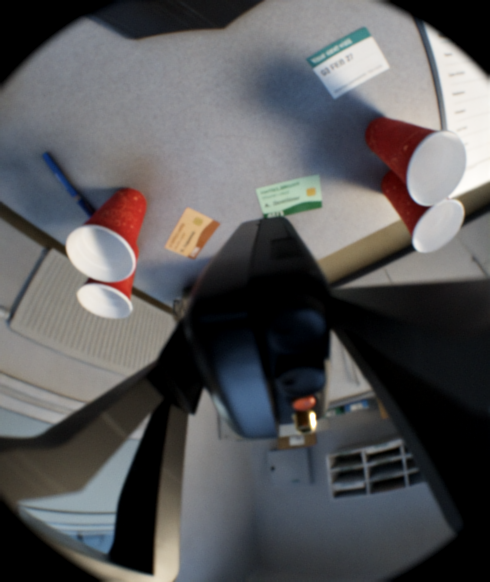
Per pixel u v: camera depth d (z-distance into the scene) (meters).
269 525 1.209
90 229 0.207
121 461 0.955
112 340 1.126
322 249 0.354
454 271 1.002
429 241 0.215
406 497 0.816
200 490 1.133
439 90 0.124
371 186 0.256
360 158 0.224
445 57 0.084
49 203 0.224
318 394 0.056
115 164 0.208
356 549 0.741
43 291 0.851
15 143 0.136
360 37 0.101
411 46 0.092
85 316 1.026
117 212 0.194
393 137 0.147
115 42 0.094
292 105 0.176
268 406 0.051
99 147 0.186
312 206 0.284
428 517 0.617
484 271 0.828
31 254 0.891
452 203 0.168
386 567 0.505
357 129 0.193
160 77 0.139
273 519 1.231
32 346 0.760
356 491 0.941
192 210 0.278
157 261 0.349
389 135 0.152
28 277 0.846
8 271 0.739
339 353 1.301
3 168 0.153
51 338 0.808
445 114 0.147
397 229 1.217
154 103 0.161
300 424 0.057
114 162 0.206
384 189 0.244
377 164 0.228
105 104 0.147
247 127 0.196
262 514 1.305
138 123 0.175
